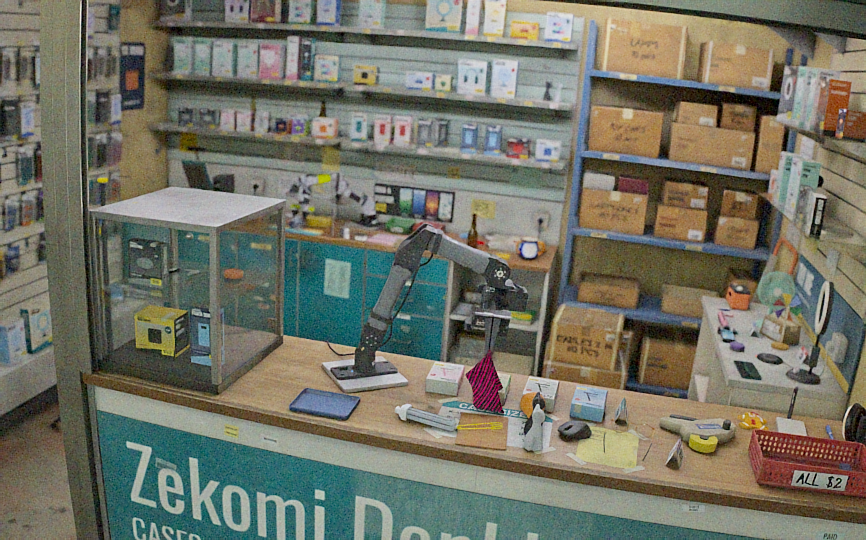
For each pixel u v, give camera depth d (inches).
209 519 81.96
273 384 82.29
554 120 173.55
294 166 190.86
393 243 169.58
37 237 151.73
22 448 128.27
